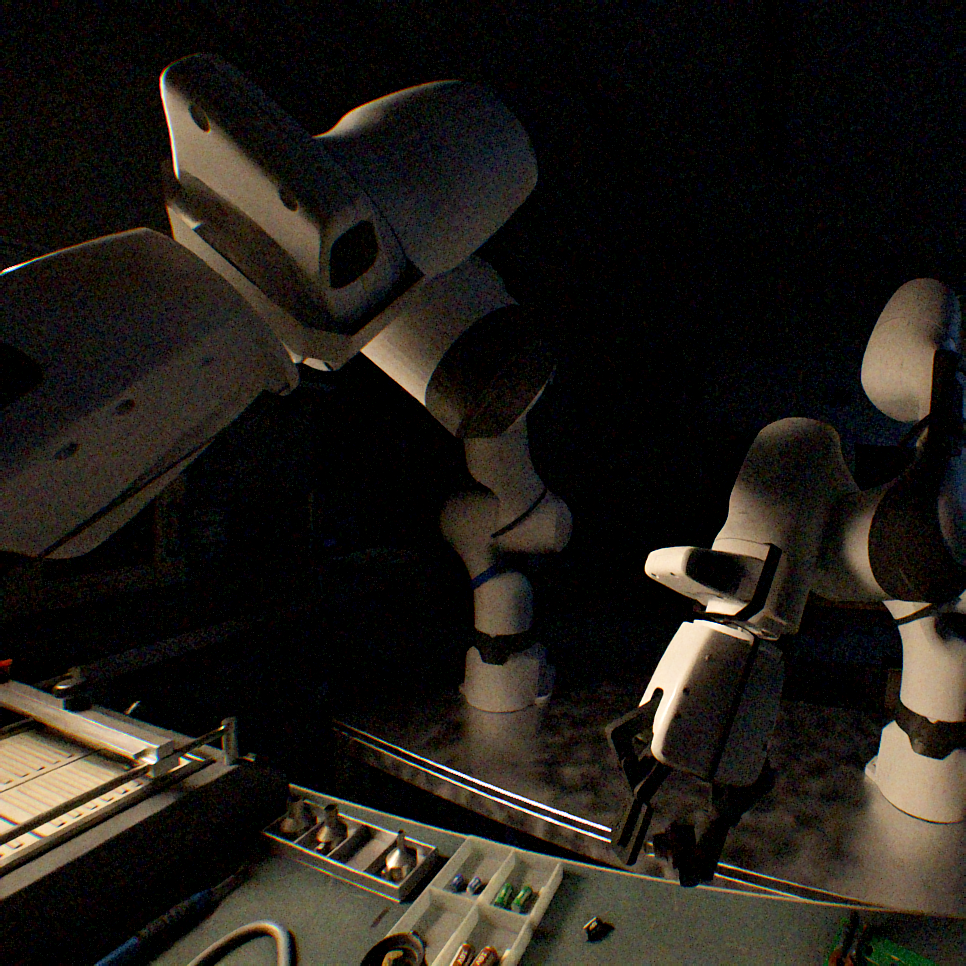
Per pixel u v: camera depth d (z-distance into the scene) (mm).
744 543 374
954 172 2762
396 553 1383
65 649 593
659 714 325
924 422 405
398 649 2557
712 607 376
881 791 665
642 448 4383
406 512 4107
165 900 317
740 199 3385
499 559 890
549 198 3039
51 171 808
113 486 138
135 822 309
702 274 4305
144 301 125
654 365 3842
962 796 605
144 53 931
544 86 2287
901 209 3288
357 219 146
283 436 1412
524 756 710
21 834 252
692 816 608
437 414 306
